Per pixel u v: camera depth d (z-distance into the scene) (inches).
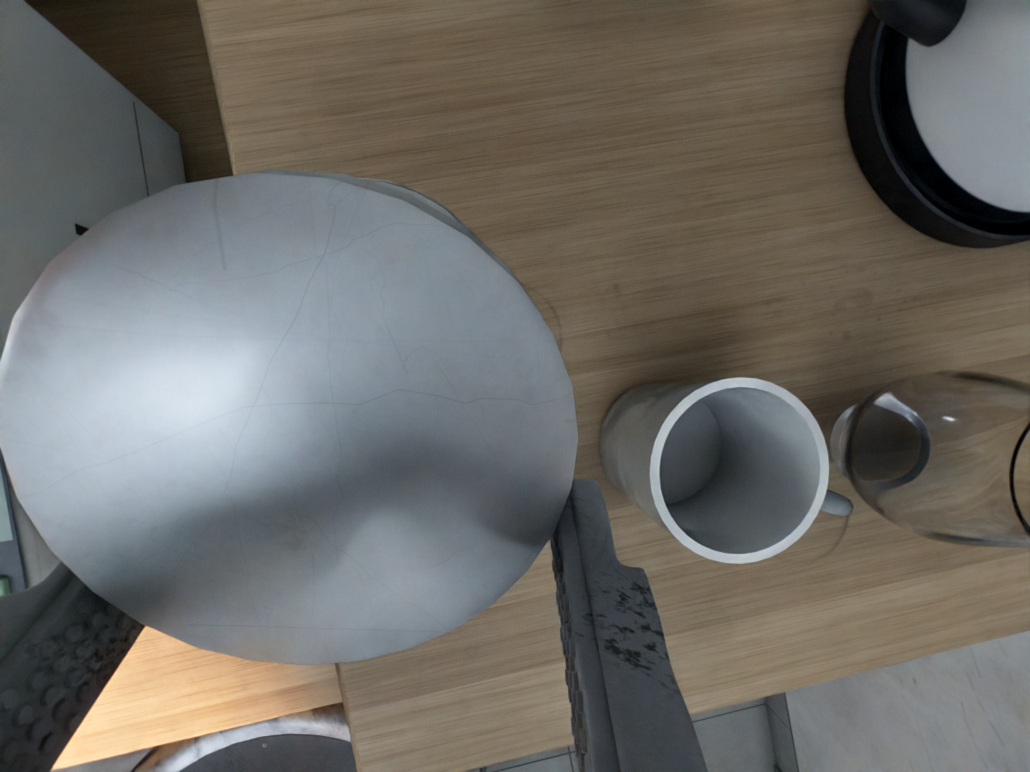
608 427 11.52
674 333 12.32
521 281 12.00
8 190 9.89
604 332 12.18
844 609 12.84
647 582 3.50
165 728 17.63
